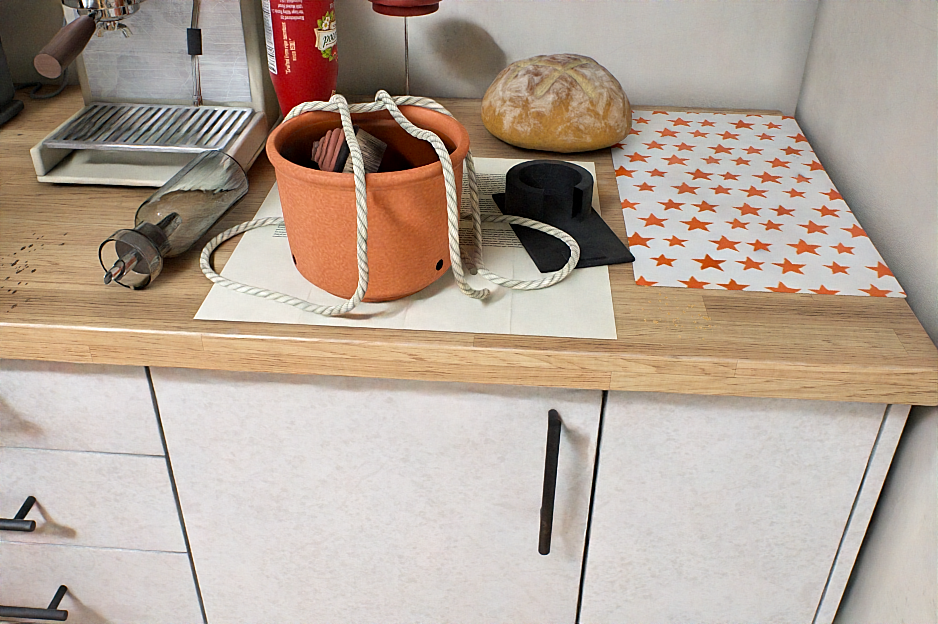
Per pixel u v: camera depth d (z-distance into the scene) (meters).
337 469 0.893
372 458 0.881
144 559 0.986
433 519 0.922
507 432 0.852
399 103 0.838
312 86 0.998
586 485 0.883
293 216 0.767
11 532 0.976
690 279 0.850
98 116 1.040
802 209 0.984
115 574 1.003
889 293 0.835
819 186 1.036
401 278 0.779
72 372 0.846
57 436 0.893
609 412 0.831
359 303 0.805
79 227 0.923
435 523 0.925
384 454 0.878
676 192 1.015
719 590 0.954
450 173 0.728
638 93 1.259
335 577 0.981
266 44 0.994
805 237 0.928
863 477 0.861
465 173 1.050
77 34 0.870
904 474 0.858
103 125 1.101
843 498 0.872
